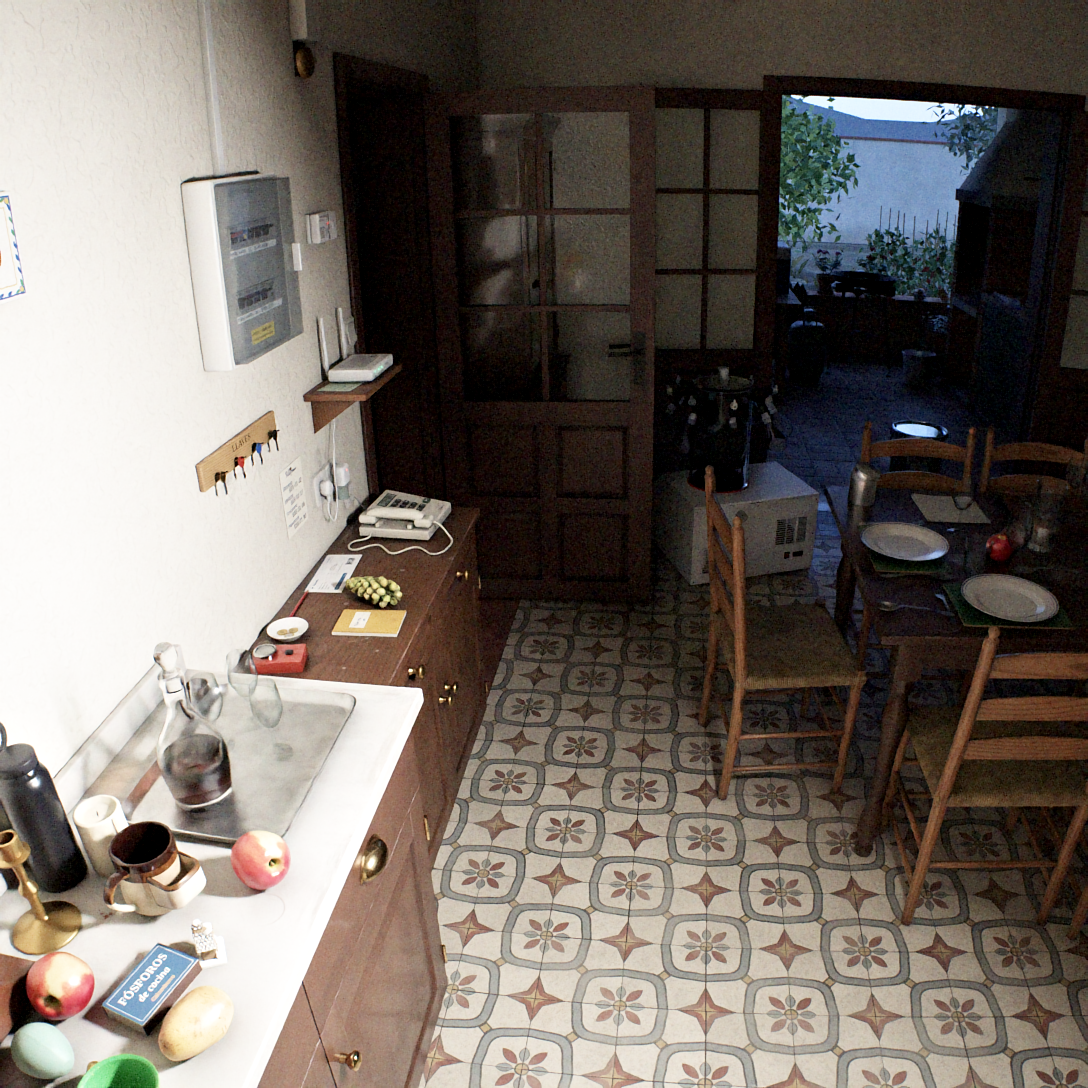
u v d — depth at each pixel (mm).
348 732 1446
